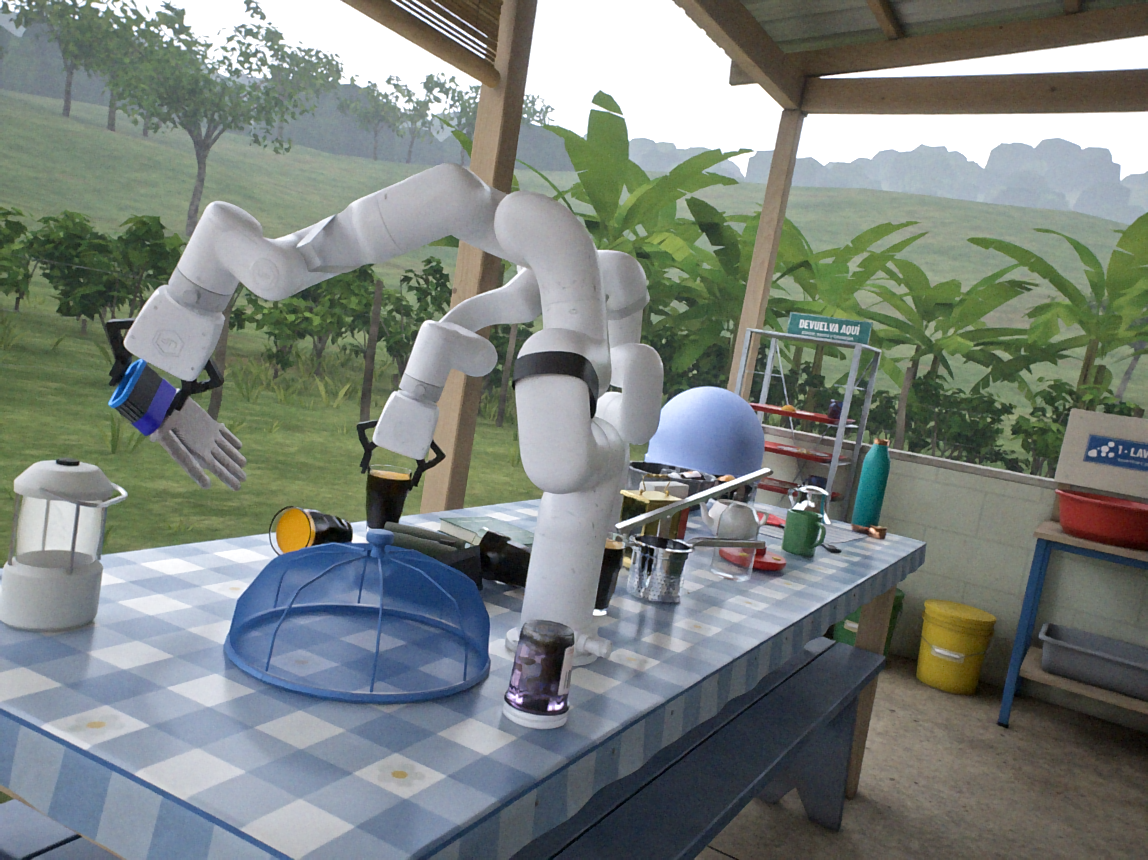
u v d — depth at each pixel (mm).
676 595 1600
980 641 3907
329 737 916
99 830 822
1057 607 4029
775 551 2232
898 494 4315
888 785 2917
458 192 1217
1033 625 4016
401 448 1719
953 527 4208
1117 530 3485
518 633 1261
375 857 735
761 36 3937
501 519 2066
